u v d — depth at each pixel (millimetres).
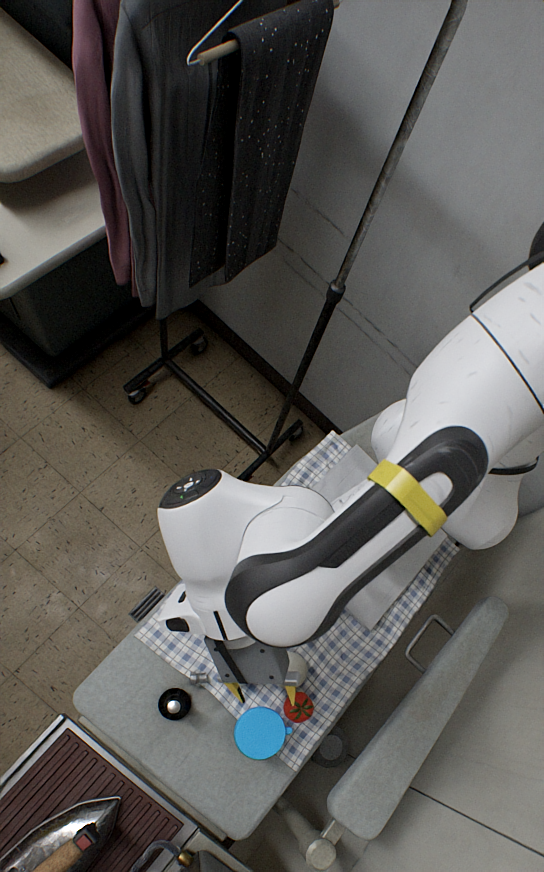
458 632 916
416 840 845
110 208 929
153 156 799
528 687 917
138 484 1803
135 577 1736
